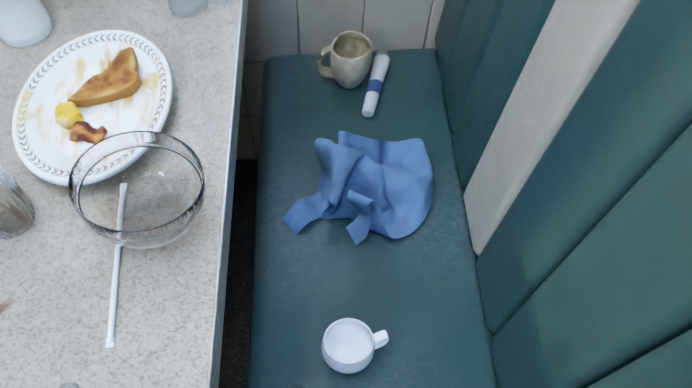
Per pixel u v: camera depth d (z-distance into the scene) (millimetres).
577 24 518
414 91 1015
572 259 524
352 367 708
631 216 433
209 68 641
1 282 513
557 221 555
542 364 586
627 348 442
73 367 466
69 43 644
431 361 756
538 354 596
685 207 373
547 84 579
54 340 480
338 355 763
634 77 430
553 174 564
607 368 478
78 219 544
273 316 806
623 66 445
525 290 638
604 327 469
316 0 1028
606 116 468
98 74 609
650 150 415
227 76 632
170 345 470
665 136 399
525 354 629
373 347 709
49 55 635
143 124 581
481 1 787
